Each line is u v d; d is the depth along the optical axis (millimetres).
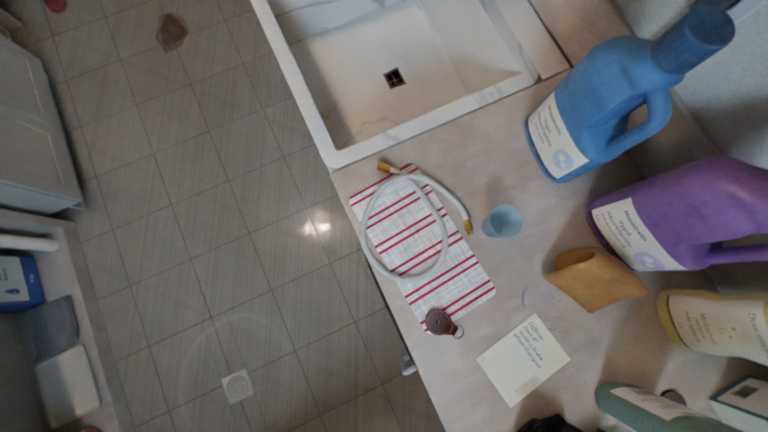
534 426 452
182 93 1591
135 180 1503
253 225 1466
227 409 1318
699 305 457
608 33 522
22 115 1295
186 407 1319
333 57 842
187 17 1675
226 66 1622
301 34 838
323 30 855
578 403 501
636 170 575
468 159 577
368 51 846
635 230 464
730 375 510
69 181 1376
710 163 363
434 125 589
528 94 603
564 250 547
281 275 1424
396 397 1331
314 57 842
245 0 1698
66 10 1679
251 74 1614
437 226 551
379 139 583
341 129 803
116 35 1653
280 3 733
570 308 528
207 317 1387
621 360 513
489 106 597
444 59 843
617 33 508
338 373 1347
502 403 500
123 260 1432
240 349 1363
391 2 869
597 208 523
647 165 557
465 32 729
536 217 557
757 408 447
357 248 1449
